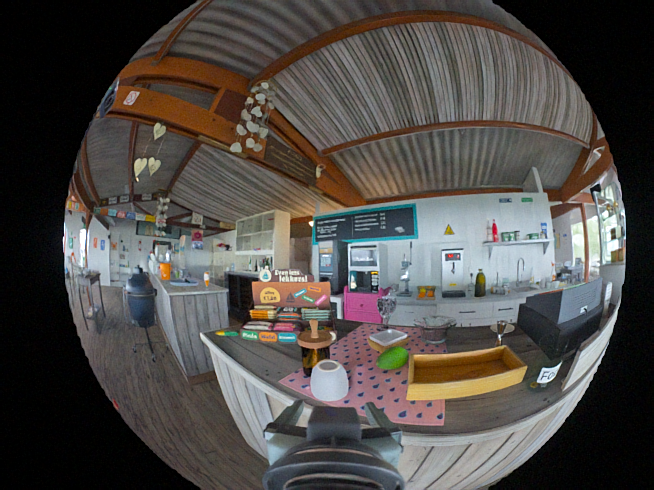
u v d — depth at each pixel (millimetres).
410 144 1952
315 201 3264
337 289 2263
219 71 767
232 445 507
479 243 1907
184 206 3519
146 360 907
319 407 96
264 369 423
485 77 705
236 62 814
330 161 2306
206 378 1188
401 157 2210
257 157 1291
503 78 604
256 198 3169
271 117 1380
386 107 1340
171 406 546
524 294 1160
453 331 647
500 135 1359
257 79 999
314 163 2072
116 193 1519
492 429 115
